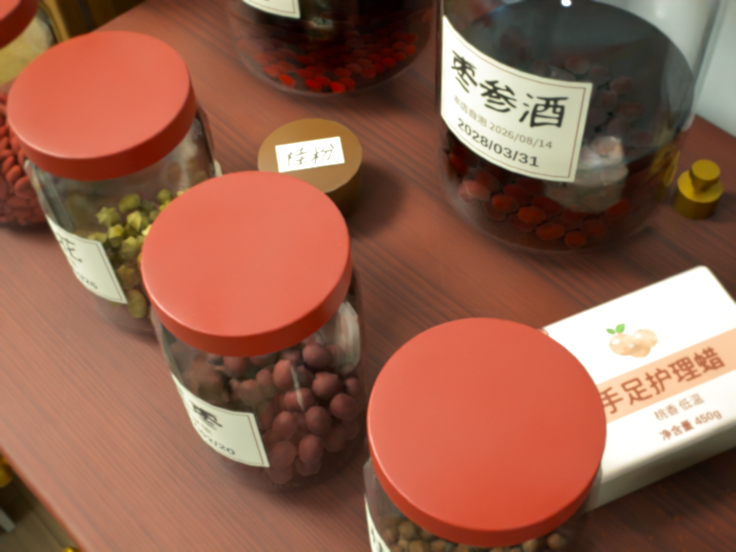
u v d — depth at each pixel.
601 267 0.579
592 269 0.578
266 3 0.598
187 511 0.498
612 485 0.470
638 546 0.479
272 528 0.491
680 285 0.521
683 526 0.484
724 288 0.523
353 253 0.591
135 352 0.555
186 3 0.736
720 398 0.480
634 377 0.489
